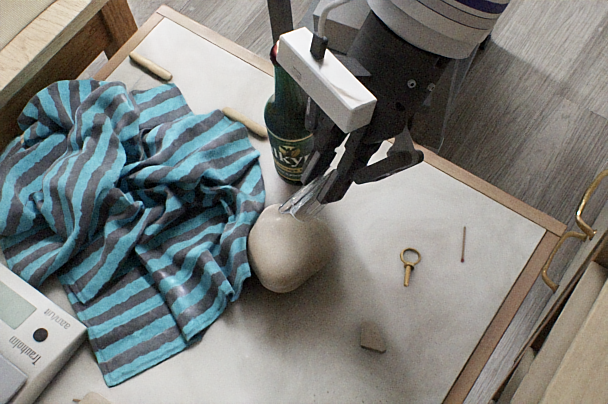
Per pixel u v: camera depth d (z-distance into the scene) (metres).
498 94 1.895
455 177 0.925
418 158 0.617
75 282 0.884
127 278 0.888
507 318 0.843
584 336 0.486
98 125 0.923
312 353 0.838
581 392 0.471
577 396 0.470
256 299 0.869
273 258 0.801
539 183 1.779
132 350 0.849
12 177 0.922
